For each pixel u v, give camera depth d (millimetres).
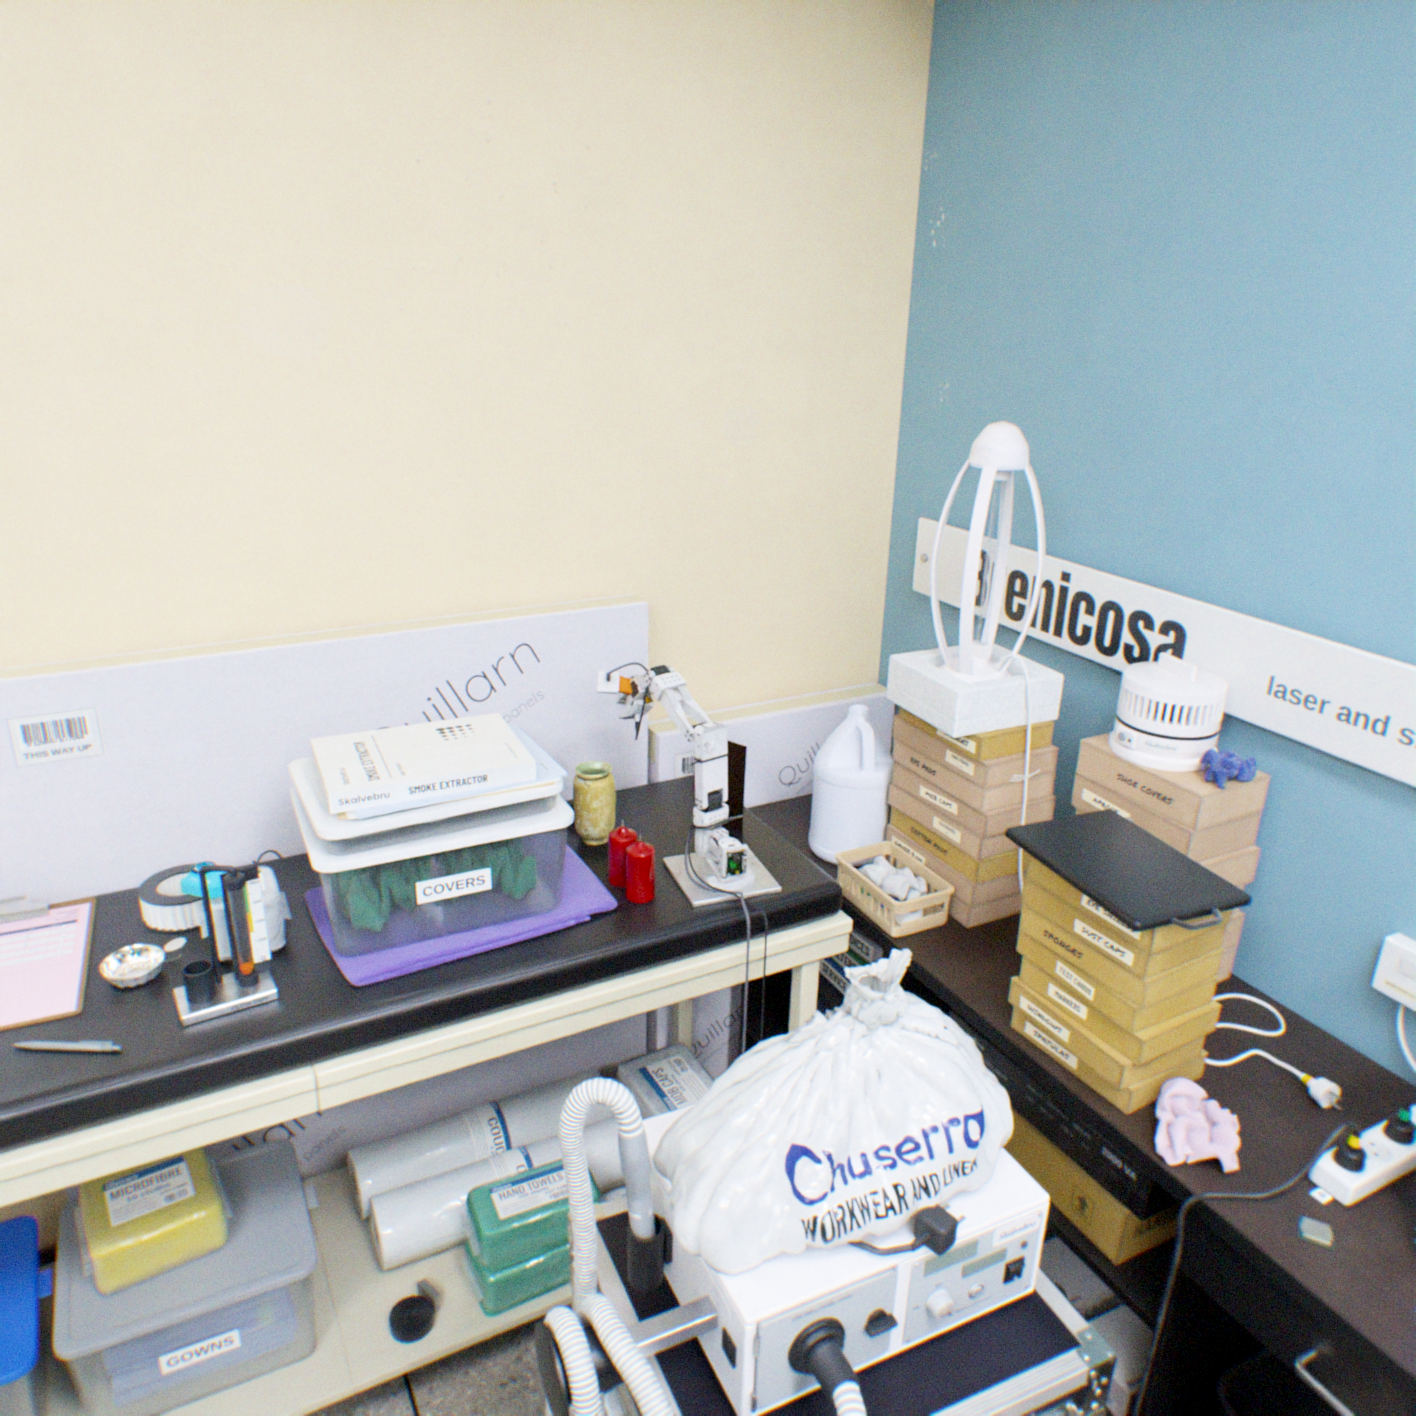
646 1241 1141
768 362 2209
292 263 1755
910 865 2026
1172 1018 1504
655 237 2018
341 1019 1515
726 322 2138
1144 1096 1519
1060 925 1549
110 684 1744
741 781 2012
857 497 2420
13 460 1666
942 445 2293
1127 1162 1551
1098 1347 1147
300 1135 2177
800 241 2156
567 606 2116
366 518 1939
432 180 1811
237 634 1901
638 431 2127
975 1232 1120
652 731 2281
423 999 1563
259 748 1889
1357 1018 1661
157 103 1606
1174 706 1791
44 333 1633
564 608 2102
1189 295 1729
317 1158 2213
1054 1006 1594
